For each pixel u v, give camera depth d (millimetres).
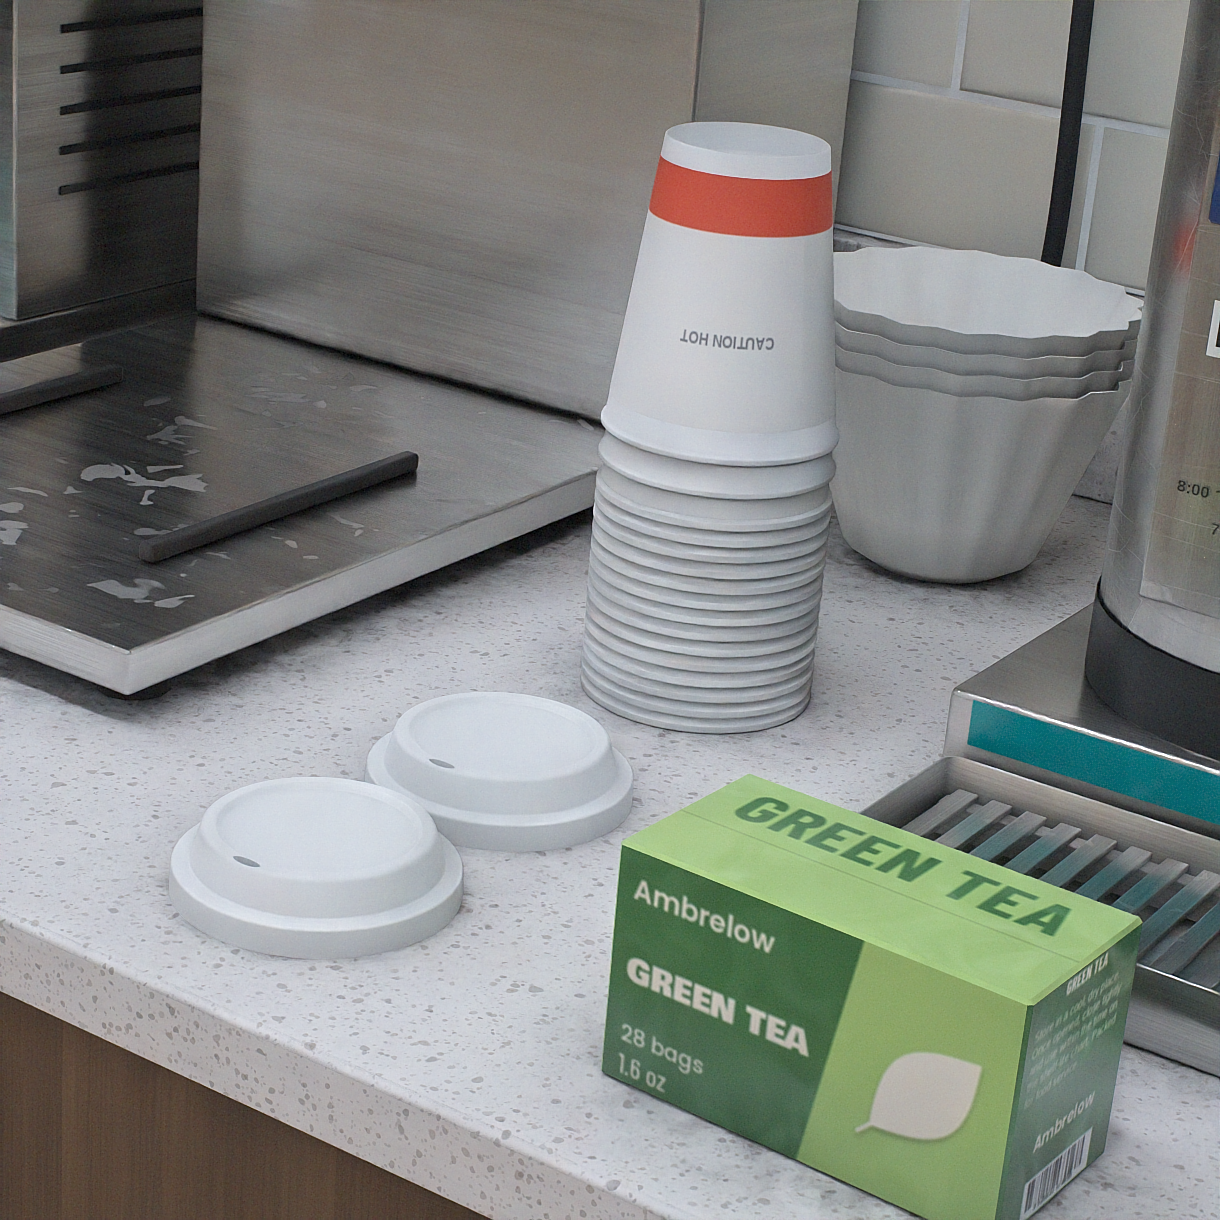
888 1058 715
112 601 1011
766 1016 737
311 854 850
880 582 1183
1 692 999
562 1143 744
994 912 729
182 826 907
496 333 1285
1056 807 925
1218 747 898
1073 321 1217
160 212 1411
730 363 967
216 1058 802
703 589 992
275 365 1315
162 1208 878
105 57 1347
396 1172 772
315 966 825
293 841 857
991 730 937
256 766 956
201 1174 862
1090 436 1149
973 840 931
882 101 1337
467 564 1164
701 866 741
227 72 1336
